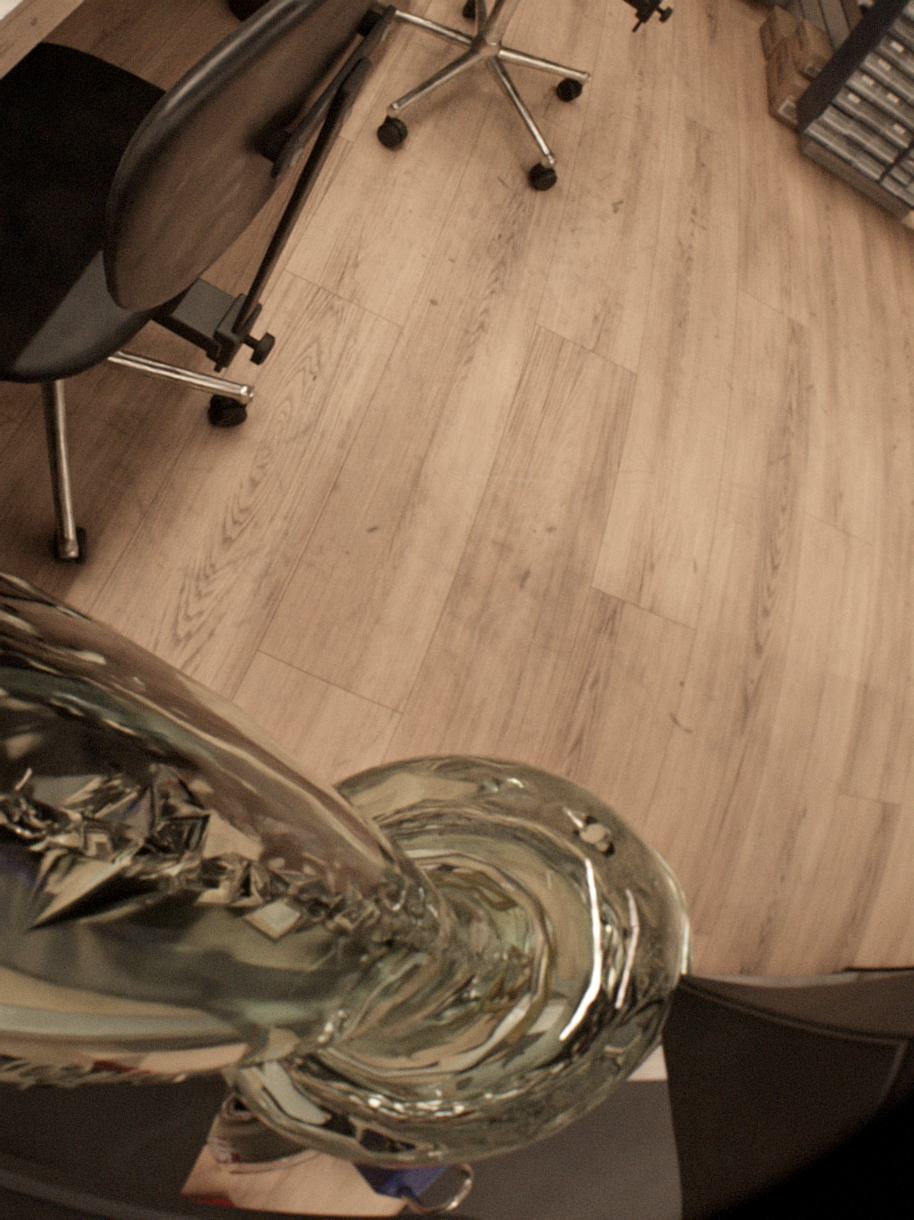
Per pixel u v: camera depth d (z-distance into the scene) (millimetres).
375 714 1018
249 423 1259
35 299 758
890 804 933
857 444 1425
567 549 1210
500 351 1418
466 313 1454
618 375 1429
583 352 1447
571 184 1707
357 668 1056
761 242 1729
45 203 828
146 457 1197
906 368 1587
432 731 1011
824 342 1580
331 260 1472
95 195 844
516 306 1483
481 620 1122
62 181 848
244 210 543
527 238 1588
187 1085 55
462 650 1090
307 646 1066
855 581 1227
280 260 1453
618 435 1352
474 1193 151
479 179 1661
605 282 1558
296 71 429
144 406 1246
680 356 1481
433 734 1008
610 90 1945
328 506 1199
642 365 1452
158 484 1175
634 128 1873
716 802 958
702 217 1734
